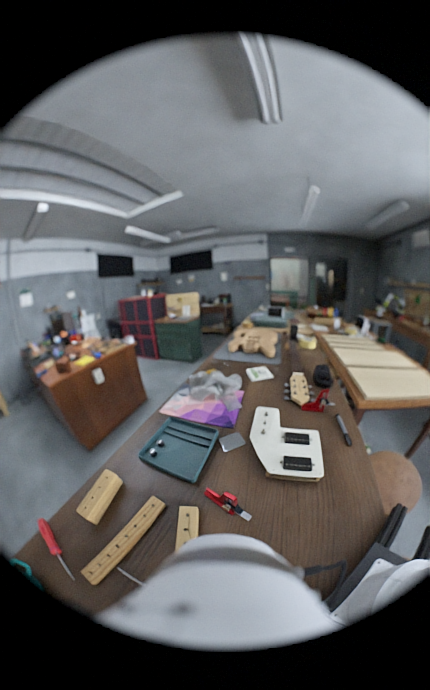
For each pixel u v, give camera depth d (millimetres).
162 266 4817
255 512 222
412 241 1507
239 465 338
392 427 1046
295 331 1141
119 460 322
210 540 62
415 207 894
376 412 1306
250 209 2355
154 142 719
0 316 1072
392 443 886
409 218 1217
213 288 4561
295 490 256
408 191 715
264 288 4135
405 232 1622
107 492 211
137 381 1695
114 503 208
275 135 706
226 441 411
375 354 822
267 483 284
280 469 289
